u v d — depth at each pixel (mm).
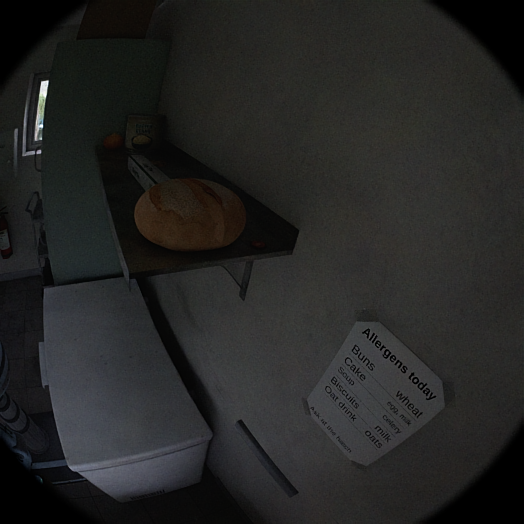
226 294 795
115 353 1038
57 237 1210
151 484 920
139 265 398
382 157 362
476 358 269
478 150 241
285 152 527
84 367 924
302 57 439
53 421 1090
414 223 339
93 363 957
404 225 353
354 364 448
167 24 1083
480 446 237
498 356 241
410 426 351
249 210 644
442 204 300
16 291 2079
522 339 212
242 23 566
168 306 1306
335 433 495
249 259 494
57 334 1004
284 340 606
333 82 400
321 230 483
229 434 964
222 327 847
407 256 355
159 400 916
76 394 807
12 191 1821
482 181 247
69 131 985
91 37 803
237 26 586
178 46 944
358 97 370
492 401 238
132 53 937
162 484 982
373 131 364
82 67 840
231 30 612
